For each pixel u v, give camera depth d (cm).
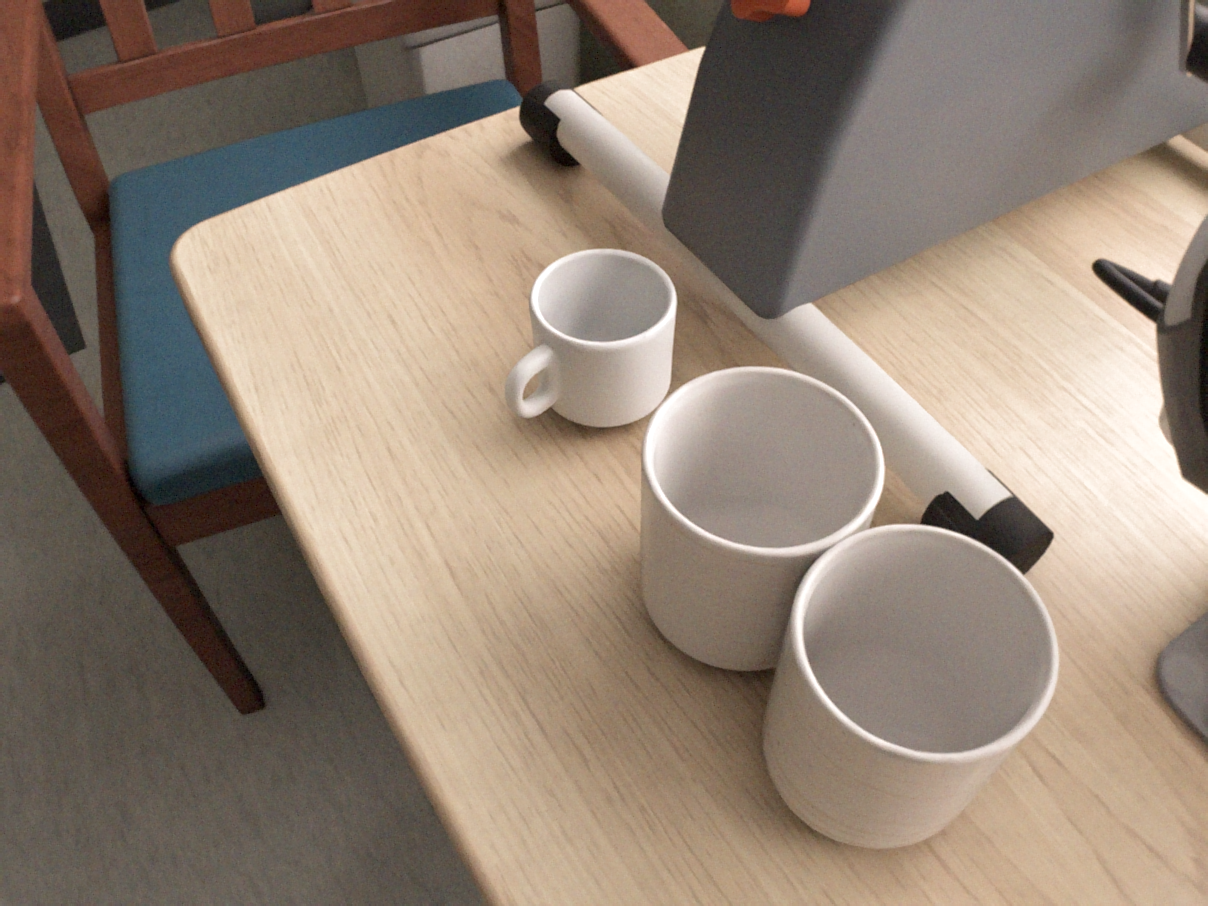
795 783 32.0
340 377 48.3
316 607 124.9
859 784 28.8
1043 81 43.0
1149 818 33.6
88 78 102.7
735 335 49.5
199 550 130.6
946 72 38.9
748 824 34.3
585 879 33.2
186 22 225.3
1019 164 46.6
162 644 121.6
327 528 42.7
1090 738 35.7
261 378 48.3
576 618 39.7
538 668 38.3
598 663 38.4
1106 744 35.5
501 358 48.8
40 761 111.4
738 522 40.9
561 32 147.7
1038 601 29.3
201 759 112.0
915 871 32.9
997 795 34.5
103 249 108.6
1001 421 45.7
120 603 125.4
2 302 63.0
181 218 101.6
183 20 226.0
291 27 107.7
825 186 40.0
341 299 51.8
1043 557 40.9
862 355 43.2
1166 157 59.2
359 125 111.3
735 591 32.6
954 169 43.9
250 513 91.1
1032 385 47.1
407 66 140.1
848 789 29.4
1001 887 32.4
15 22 87.7
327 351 49.4
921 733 35.0
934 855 33.3
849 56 37.0
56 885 102.1
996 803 34.3
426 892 102.4
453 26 137.1
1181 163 58.8
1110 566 40.5
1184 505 42.3
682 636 36.6
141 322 91.7
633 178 51.7
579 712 37.2
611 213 55.7
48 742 113.0
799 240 41.7
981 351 48.5
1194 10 41.0
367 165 59.3
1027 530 37.3
